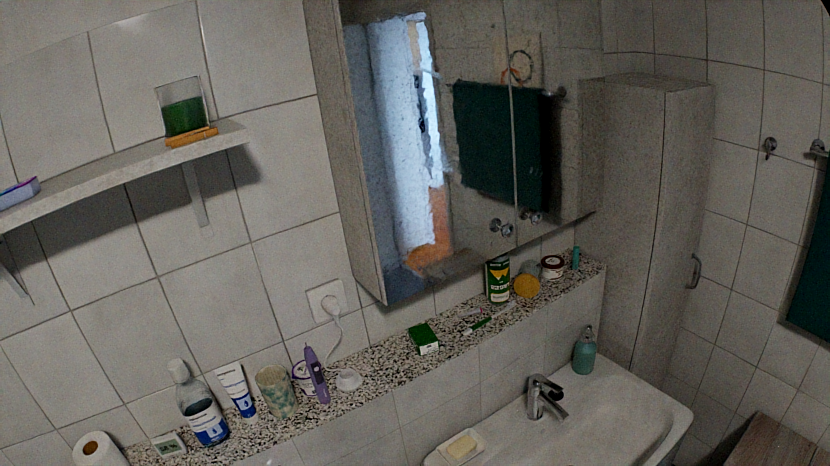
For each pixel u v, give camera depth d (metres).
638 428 1.175
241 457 0.800
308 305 0.965
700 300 1.394
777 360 1.129
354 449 0.969
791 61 0.827
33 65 0.506
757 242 1.126
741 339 1.260
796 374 1.059
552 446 1.200
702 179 1.178
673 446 0.974
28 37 0.484
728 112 1.084
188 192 0.742
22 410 0.645
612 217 1.237
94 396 0.744
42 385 0.667
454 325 1.129
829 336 0.863
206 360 0.870
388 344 1.092
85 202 0.641
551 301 1.172
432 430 1.097
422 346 1.025
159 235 0.740
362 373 1.006
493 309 1.168
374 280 0.879
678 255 1.232
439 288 1.158
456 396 1.097
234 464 0.801
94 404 0.747
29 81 0.512
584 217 1.338
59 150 0.585
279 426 0.873
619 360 1.382
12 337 0.609
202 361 0.866
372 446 0.998
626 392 1.232
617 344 1.372
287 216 0.870
